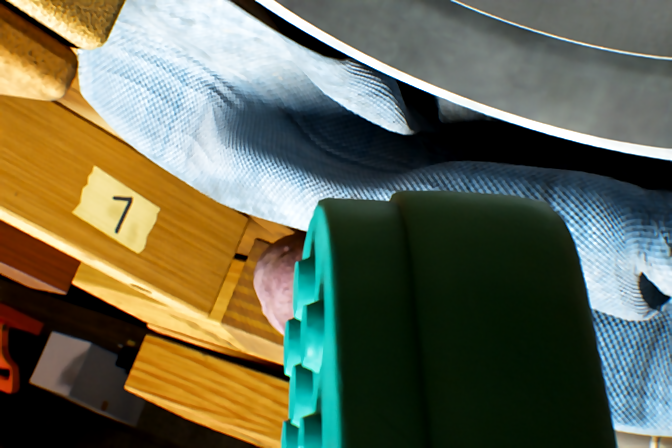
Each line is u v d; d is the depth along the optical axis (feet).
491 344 0.201
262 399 2.506
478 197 0.223
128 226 1.833
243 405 2.520
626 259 1.050
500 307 0.206
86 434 10.475
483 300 0.206
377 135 1.237
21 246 2.128
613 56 0.532
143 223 1.847
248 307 2.057
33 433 10.683
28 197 1.742
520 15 0.537
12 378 9.075
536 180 1.080
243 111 1.267
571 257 0.219
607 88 0.528
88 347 9.243
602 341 1.231
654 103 0.517
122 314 8.697
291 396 0.229
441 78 0.541
